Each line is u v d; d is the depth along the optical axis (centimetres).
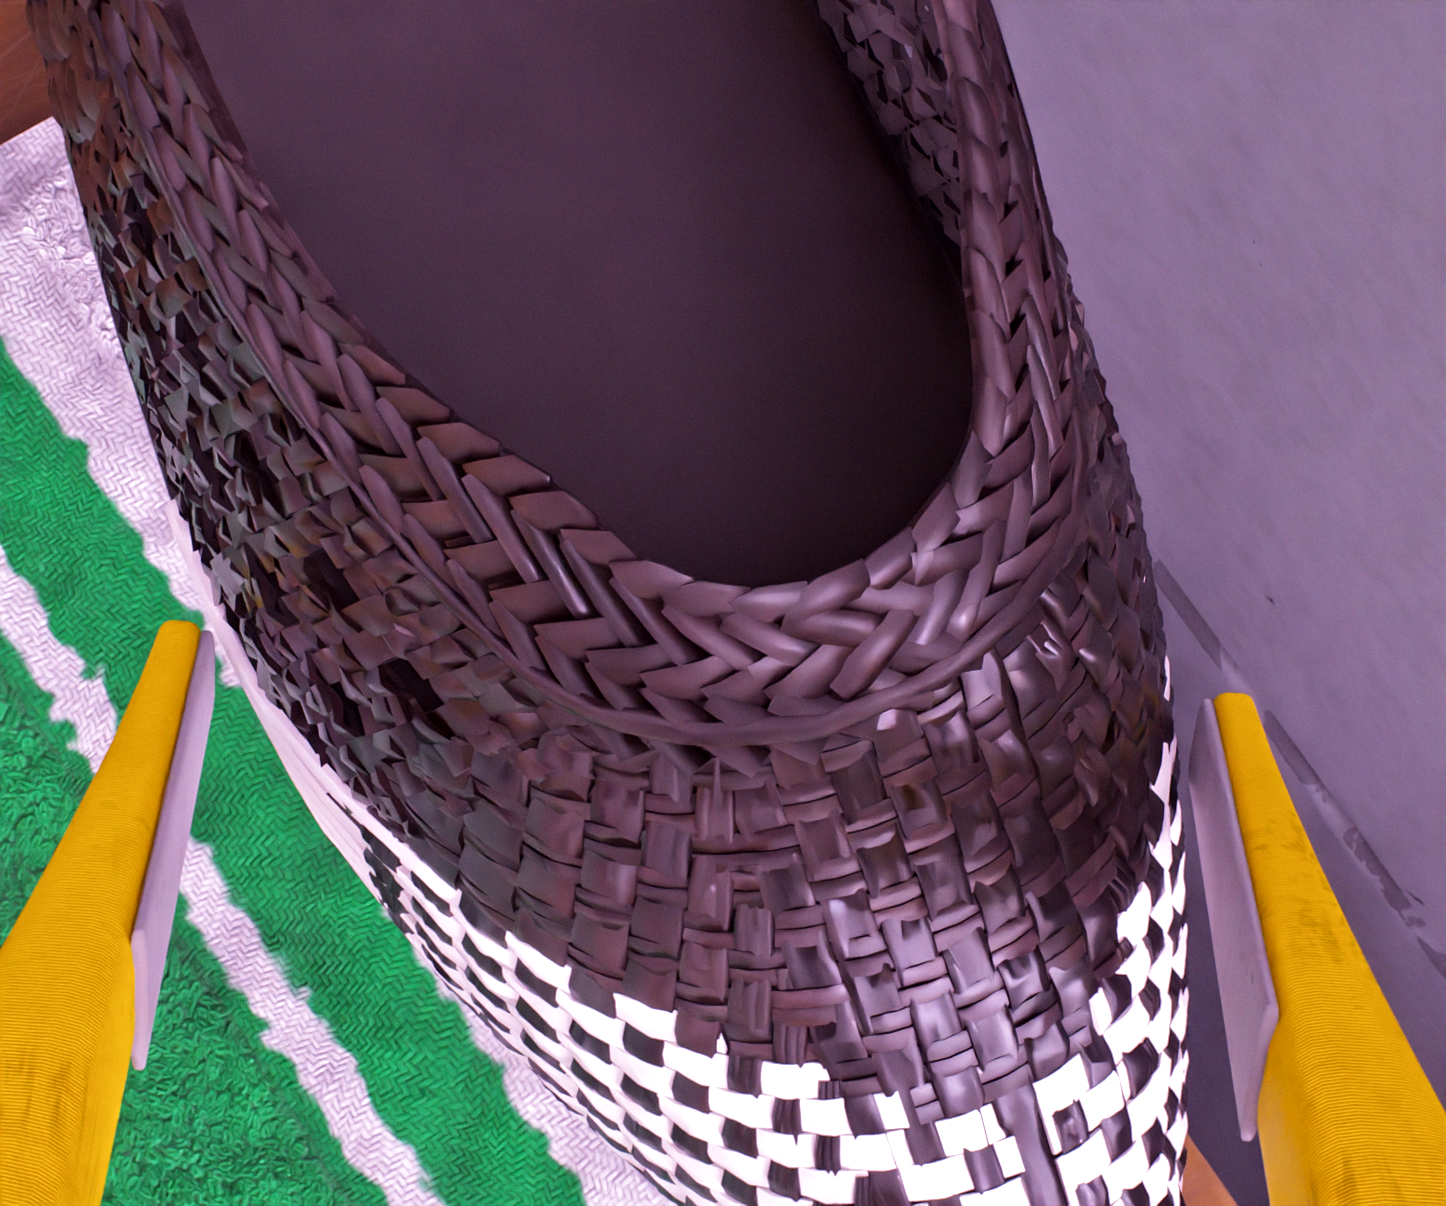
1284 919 30.4
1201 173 45.0
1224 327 46.6
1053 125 47.7
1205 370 47.7
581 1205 45.5
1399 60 40.0
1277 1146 29.0
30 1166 26.5
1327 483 46.5
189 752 31.5
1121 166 46.7
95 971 28.6
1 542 47.0
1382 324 43.3
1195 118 44.5
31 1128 26.9
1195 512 50.2
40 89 49.3
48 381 47.7
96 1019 28.2
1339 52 40.9
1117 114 46.1
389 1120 45.5
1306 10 41.0
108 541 47.2
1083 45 45.9
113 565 47.1
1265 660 50.8
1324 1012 29.3
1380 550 46.2
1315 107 42.0
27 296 48.0
